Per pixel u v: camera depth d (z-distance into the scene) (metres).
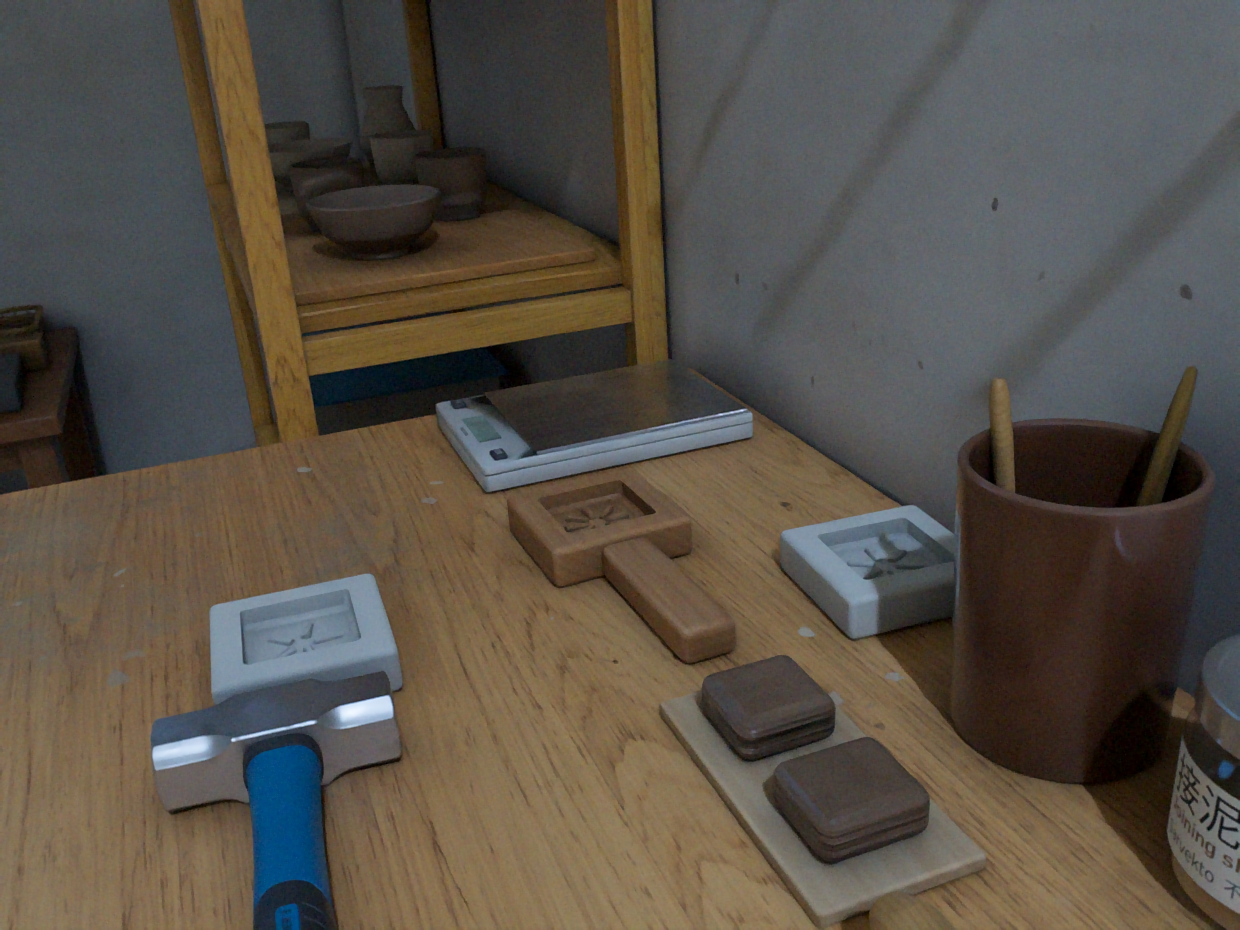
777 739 0.500
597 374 0.955
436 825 0.490
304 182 1.207
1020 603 0.465
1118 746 0.480
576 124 1.207
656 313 1.062
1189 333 0.508
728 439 0.859
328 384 1.517
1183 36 0.481
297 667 0.562
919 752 0.516
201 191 2.485
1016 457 0.525
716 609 0.598
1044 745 0.484
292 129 1.596
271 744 0.495
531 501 0.726
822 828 0.436
